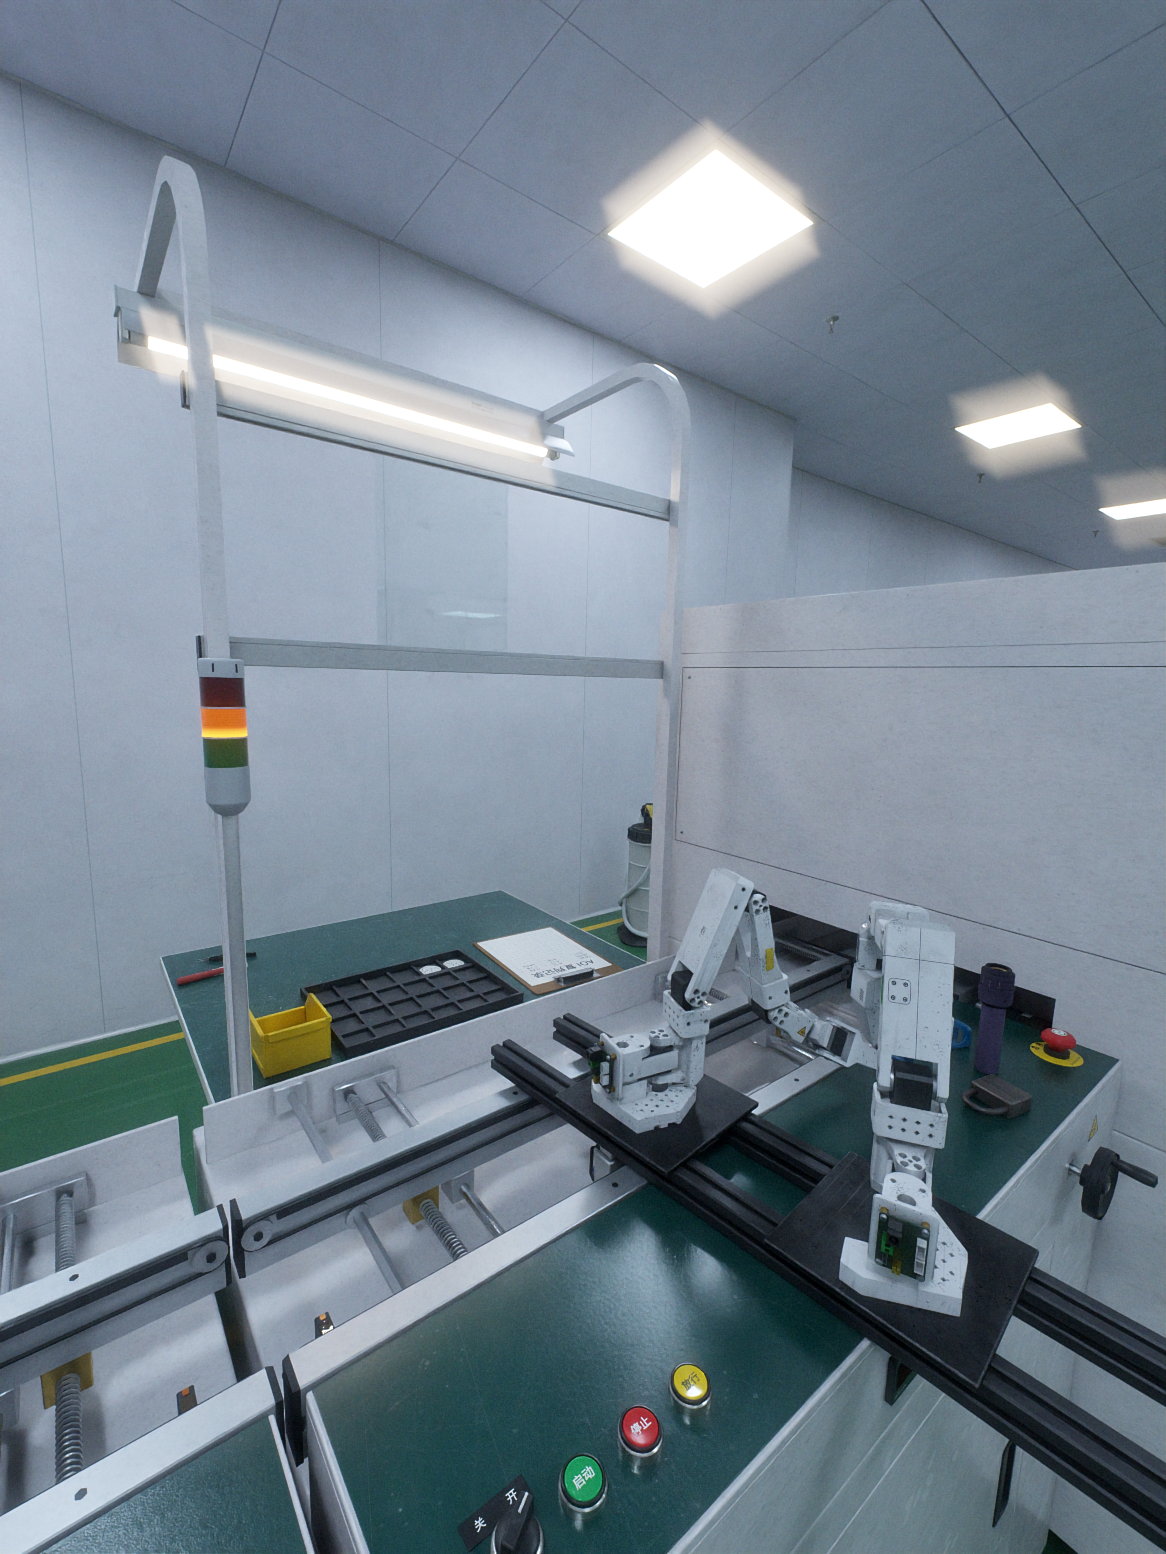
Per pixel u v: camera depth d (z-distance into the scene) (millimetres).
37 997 2428
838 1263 529
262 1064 1076
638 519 3850
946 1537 695
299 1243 640
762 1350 495
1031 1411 429
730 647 1401
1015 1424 438
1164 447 4907
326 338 2721
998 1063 859
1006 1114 772
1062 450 5019
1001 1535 840
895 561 6732
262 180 2479
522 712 3541
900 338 3479
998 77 1990
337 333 2744
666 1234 597
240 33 1912
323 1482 436
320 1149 757
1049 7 1784
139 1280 554
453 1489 406
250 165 2407
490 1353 488
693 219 2629
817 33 1870
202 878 2707
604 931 3785
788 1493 455
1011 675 993
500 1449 427
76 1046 2497
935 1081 546
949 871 1084
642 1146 657
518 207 2586
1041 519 7020
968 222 2607
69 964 2473
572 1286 544
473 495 3206
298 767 2879
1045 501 6359
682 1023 701
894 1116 550
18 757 2305
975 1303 497
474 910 1878
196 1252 580
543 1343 496
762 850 1375
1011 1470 821
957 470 5532
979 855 1047
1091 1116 835
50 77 2070
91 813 2453
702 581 4237
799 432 4794
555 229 2707
